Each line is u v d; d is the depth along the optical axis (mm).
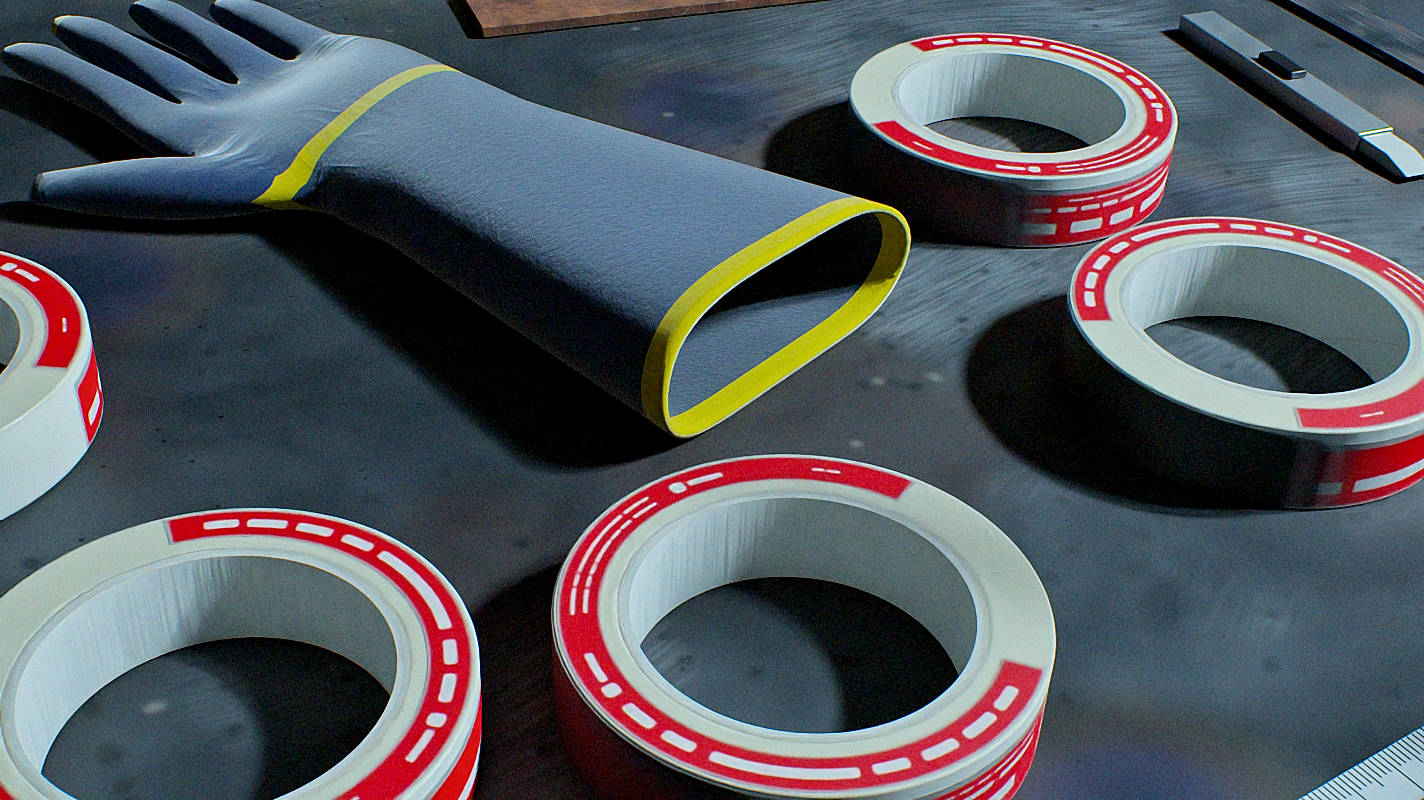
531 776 380
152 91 620
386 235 538
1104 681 410
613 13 698
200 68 656
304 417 482
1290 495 461
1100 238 574
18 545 435
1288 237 529
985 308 539
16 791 338
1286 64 667
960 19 717
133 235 557
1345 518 462
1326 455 453
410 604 385
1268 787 385
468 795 368
